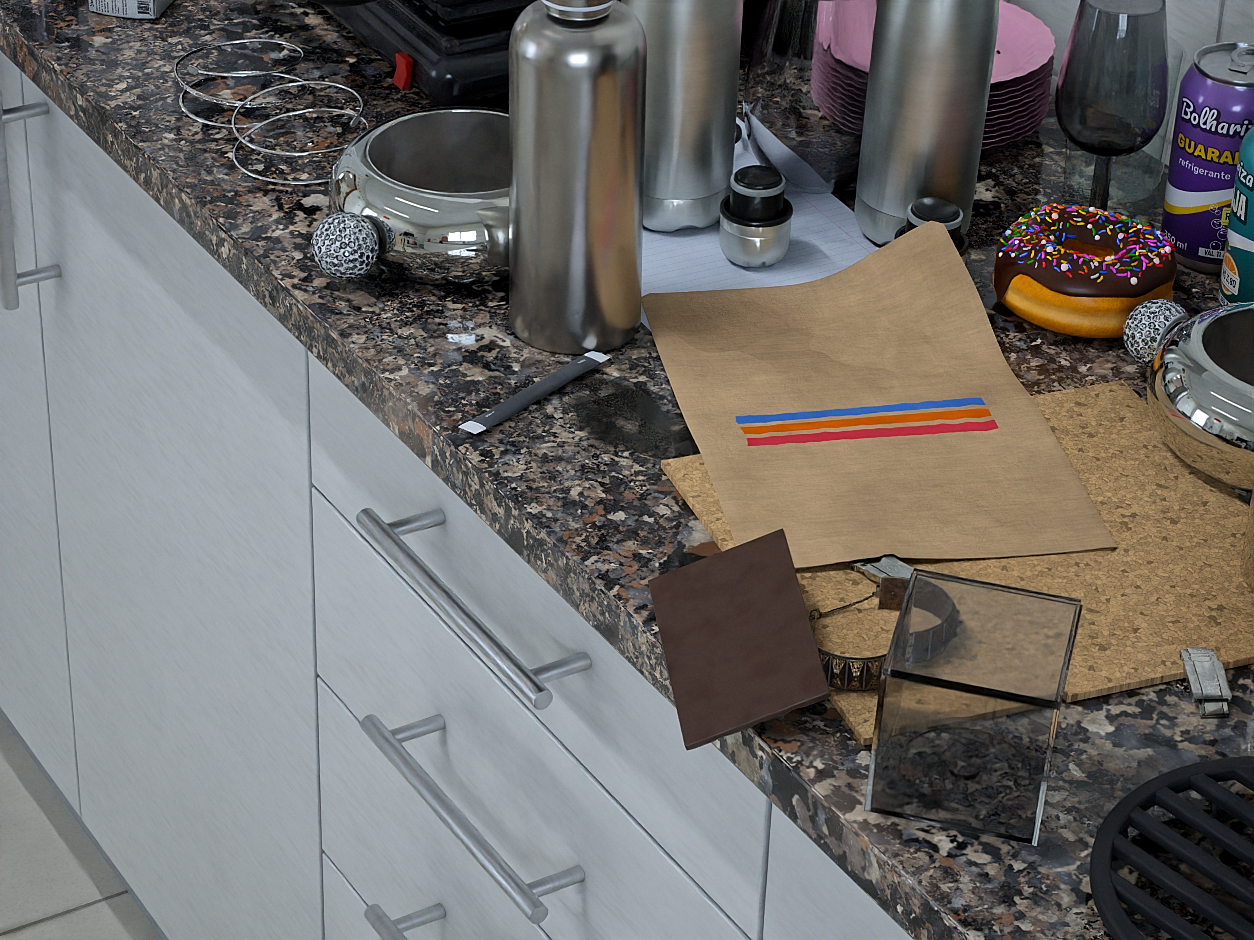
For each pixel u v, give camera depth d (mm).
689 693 1410
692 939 1593
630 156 1629
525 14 1609
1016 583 1494
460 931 1866
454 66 1896
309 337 1725
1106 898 1272
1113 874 1286
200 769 2215
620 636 1485
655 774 1581
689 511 1549
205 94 1949
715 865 1549
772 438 1601
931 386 1657
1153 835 1313
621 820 1630
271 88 1889
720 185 1793
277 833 2107
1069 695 1416
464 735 1783
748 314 1722
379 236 1721
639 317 1698
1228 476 1555
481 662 1738
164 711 2253
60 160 2137
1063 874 1313
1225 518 1549
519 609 1673
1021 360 1690
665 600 1464
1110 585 1495
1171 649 1450
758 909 1522
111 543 2259
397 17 1947
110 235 2088
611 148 1617
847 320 1720
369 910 1873
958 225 1722
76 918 2641
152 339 2069
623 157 1625
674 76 1743
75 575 2355
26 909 2649
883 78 1741
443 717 1803
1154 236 1719
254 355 1915
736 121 1936
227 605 2076
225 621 2088
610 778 1629
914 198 1766
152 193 1882
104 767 2420
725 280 1757
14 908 2650
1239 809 1327
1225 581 1501
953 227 1719
